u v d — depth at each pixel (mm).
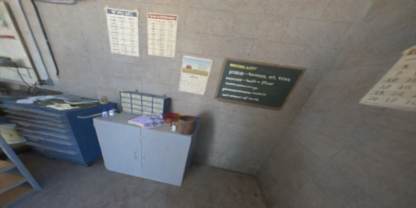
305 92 979
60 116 880
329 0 728
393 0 617
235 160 1432
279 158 1133
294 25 804
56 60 1193
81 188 1019
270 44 871
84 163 1118
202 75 1041
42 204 867
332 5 736
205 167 1498
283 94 1003
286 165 1016
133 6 893
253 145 1294
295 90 984
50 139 1002
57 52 1154
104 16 952
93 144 1146
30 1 946
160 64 1055
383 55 589
